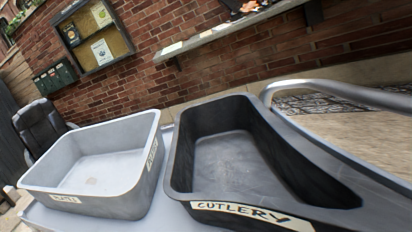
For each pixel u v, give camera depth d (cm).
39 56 280.8
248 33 135.5
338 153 28.2
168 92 203.5
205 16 147.7
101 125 69.0
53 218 52.6
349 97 29.4
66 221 48.7
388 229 16.4
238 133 40.7
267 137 29.2
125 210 35.9
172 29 170.9
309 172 21.9
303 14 120.7
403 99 26.6
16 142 297.6
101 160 70.3
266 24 128.5
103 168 64.6
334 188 19.9
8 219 204.0
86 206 42.9
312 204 24.4
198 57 168.4
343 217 17.0
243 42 139.9
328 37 121.9
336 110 116.9
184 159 38.6
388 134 100.0
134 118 60.2
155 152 46.0
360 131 103.6
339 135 104.0
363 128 104.6
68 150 78.6
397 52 118.7
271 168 30.0
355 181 18.8
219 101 42.5
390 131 101.1
